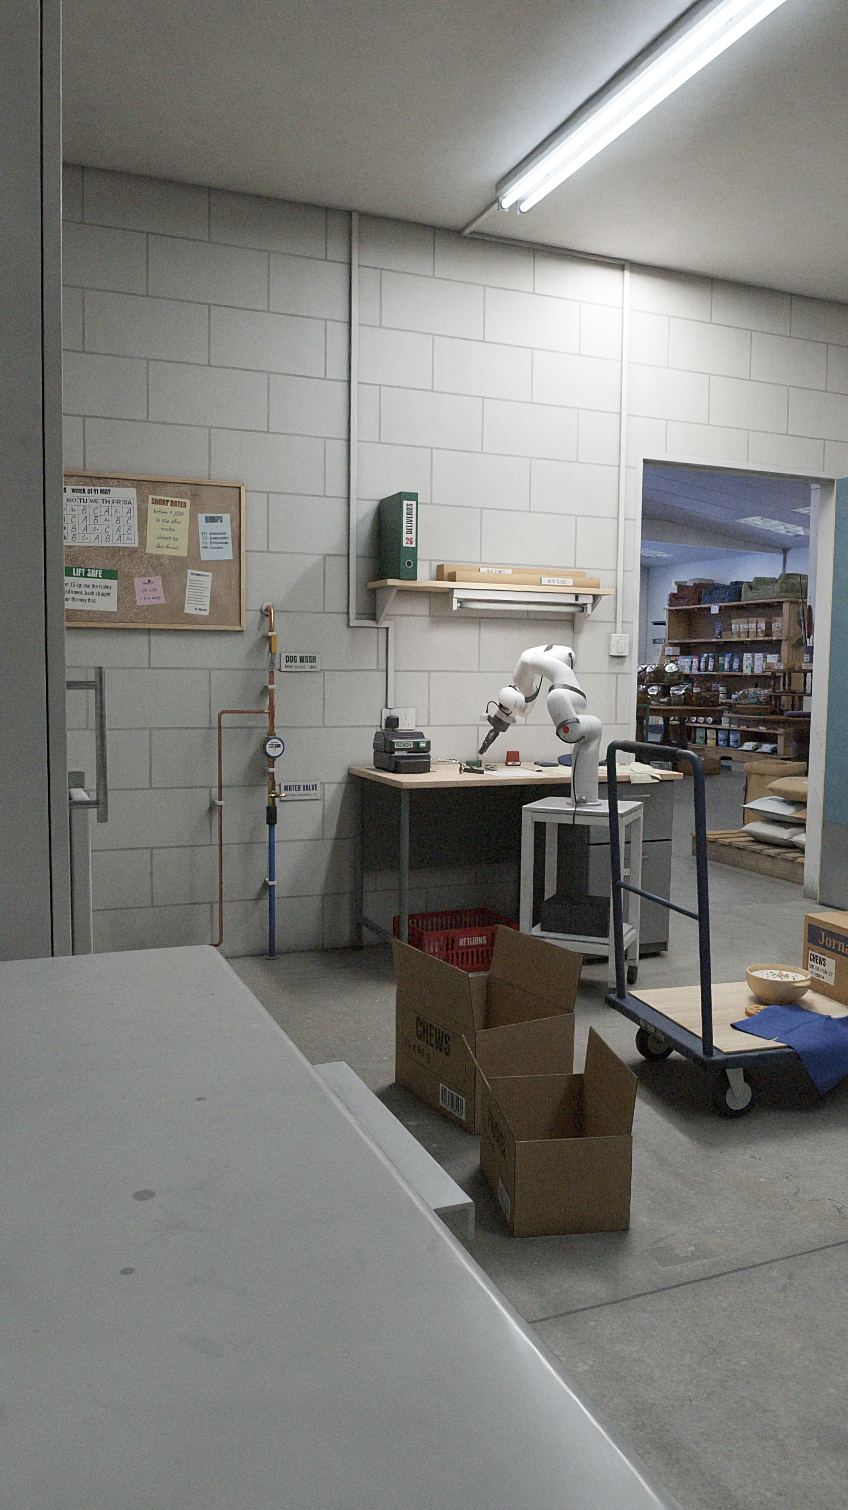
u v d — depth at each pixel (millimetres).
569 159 3596
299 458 4154
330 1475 377
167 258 3902
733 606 14077
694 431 4827
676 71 3043
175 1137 653
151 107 3363
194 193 3918
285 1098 715
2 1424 399
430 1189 631
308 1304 482
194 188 3916
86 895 2351
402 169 3784
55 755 1099
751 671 13579
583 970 4104
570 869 4231
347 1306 480
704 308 4792
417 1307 480
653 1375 1728
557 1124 2502
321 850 4326
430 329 4311
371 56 3069
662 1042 3139
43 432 1083
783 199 3971
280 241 4053
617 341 4639
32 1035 829
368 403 4240
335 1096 725
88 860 2347
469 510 4443
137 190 3842
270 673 4117
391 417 4281
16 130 1032
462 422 4398
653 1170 2455
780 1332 1844
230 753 4151
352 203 4071
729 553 18151
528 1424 405
